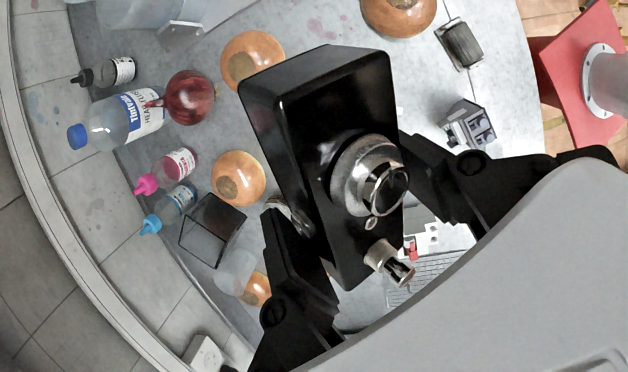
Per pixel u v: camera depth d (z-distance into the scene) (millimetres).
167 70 355
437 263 400
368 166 70
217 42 325
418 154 78
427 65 291
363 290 457
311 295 79
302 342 58
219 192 375
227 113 367
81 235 277
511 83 273
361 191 70
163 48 333
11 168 181
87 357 209
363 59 64
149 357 287
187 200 409
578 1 683
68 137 226
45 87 243
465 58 251
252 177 367
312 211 78
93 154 328
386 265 98
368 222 93
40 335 157
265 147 84
